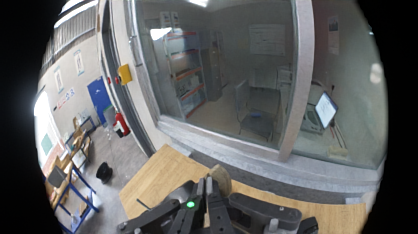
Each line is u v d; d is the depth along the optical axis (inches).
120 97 44.43
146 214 2.08
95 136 112.76
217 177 4.89
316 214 4.54
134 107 24.53
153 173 12.39
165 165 13.35
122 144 84.15
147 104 18.48
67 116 68.79
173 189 10.51
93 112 136.14
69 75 59.58
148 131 26.96
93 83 95.89
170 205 2.66
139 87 16.67
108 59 32.85
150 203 9.04
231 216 2.66
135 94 19.93
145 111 20.41
